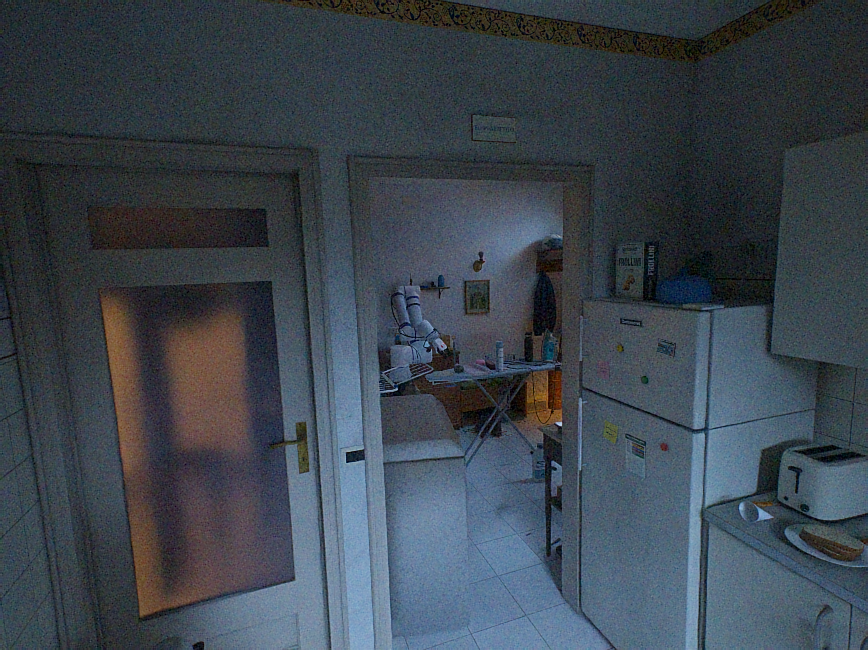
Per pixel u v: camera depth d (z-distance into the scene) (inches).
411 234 188.34
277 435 70.42
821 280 56.29
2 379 51.94
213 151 59.49
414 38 66.89
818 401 69.45
